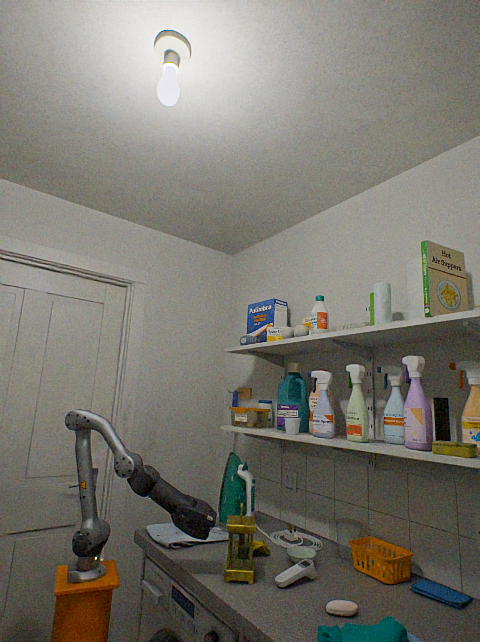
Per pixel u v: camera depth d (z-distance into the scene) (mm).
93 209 1882
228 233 2070
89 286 1876
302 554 1265
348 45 966
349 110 1176
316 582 1099
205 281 2227
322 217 1784
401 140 1294
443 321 992
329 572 1171
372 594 1045
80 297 1843
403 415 1196
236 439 2039
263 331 1770
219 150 1394
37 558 1595
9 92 1174
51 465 1673
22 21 948
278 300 1772
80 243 1821
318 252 1768
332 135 1287
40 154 1471
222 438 2144
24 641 1531
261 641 845
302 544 1398
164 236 2103
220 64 1039
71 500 1700
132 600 1742
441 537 1143
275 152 1389
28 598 1558
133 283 1956
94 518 1135
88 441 1200
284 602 978
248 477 1561
